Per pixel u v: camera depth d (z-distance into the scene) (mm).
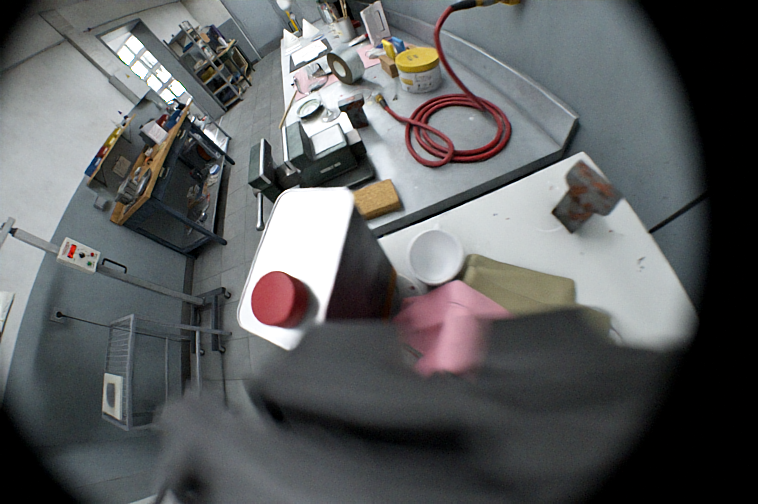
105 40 1539
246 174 2362
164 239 1839
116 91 1579
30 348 567
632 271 155
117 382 726
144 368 1182
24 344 545
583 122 267
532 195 263
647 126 148
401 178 465
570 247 211
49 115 922
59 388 619
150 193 1306
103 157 1204
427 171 447
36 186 818
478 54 449
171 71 2758
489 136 418
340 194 156
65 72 1032
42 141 872
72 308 884
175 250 1884
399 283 297
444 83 546
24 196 734
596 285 177
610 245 182
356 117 556
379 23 762
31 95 772
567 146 334
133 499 376
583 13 159
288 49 1264
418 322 231
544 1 207
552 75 288
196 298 1571
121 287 1281
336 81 771
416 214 430
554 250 221
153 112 2064
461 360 109
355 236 157
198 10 3316
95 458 474
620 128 194
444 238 256
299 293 119
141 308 1378
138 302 1373
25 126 747
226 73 4229
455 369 102
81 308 941
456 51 536
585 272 190
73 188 1088
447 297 226
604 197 147
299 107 737
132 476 432
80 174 1158
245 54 4499
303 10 1368
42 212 840
